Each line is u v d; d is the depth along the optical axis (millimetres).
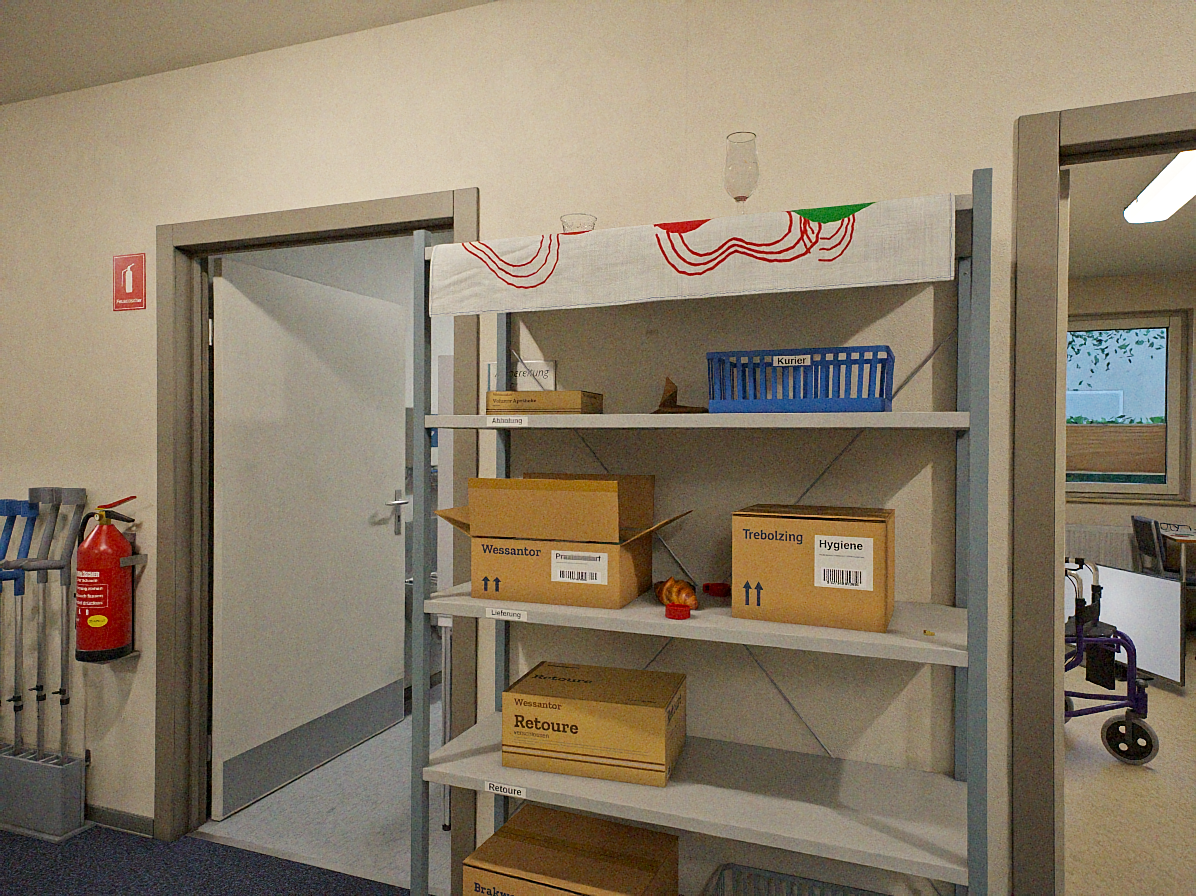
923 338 1807
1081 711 3325
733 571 1630
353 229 2389
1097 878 2469
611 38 2077
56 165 2840
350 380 3382
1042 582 1714
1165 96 1632
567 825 1983
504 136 2193
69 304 2823
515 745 1793
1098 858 2585
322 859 2538
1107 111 1667
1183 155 3265
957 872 1395
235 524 2819
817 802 1636
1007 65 1744
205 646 2762
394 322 3664
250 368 2876
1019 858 1735
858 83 1855
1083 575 4856
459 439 2238
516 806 2193
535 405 1834
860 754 1863
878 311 1842
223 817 2789
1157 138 1659
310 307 3157
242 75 2530
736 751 1896
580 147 2111
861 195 1854
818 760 1848
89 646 2568
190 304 2693
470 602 1768
